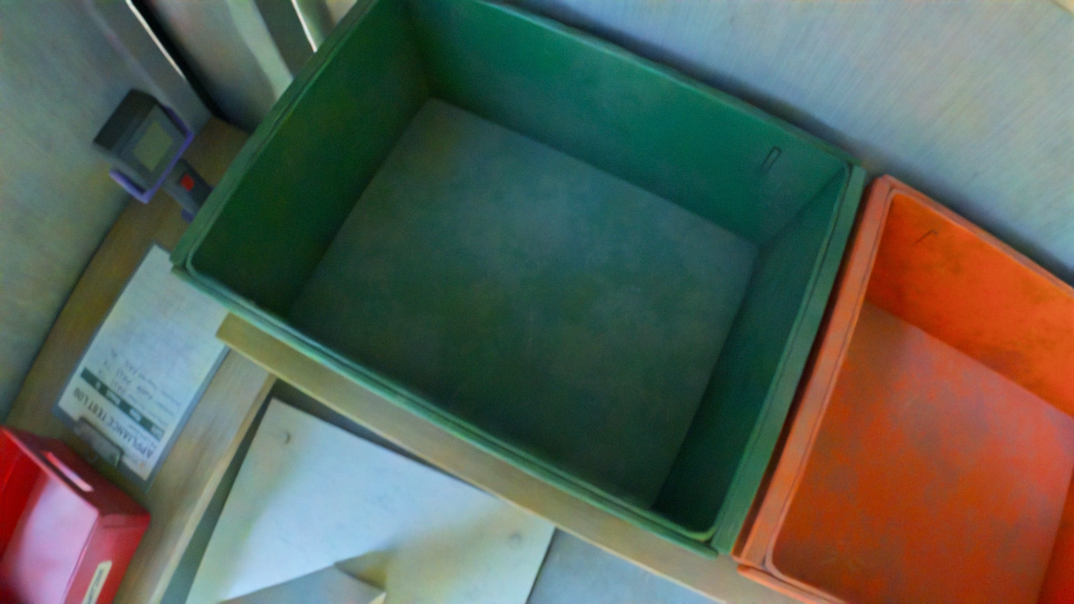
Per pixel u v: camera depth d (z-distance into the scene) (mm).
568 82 455
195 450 791
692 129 437
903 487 471
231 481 931
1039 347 436
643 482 469
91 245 869
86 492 664
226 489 927
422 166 538
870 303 515
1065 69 272
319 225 484
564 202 532
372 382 339
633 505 325
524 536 915
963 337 484
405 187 532
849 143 430
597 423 480
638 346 499
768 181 446
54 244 790
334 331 494
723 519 324
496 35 442
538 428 478
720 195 490
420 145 544
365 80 451
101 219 868
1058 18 250
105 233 890
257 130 382
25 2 568
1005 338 453
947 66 323
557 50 428
